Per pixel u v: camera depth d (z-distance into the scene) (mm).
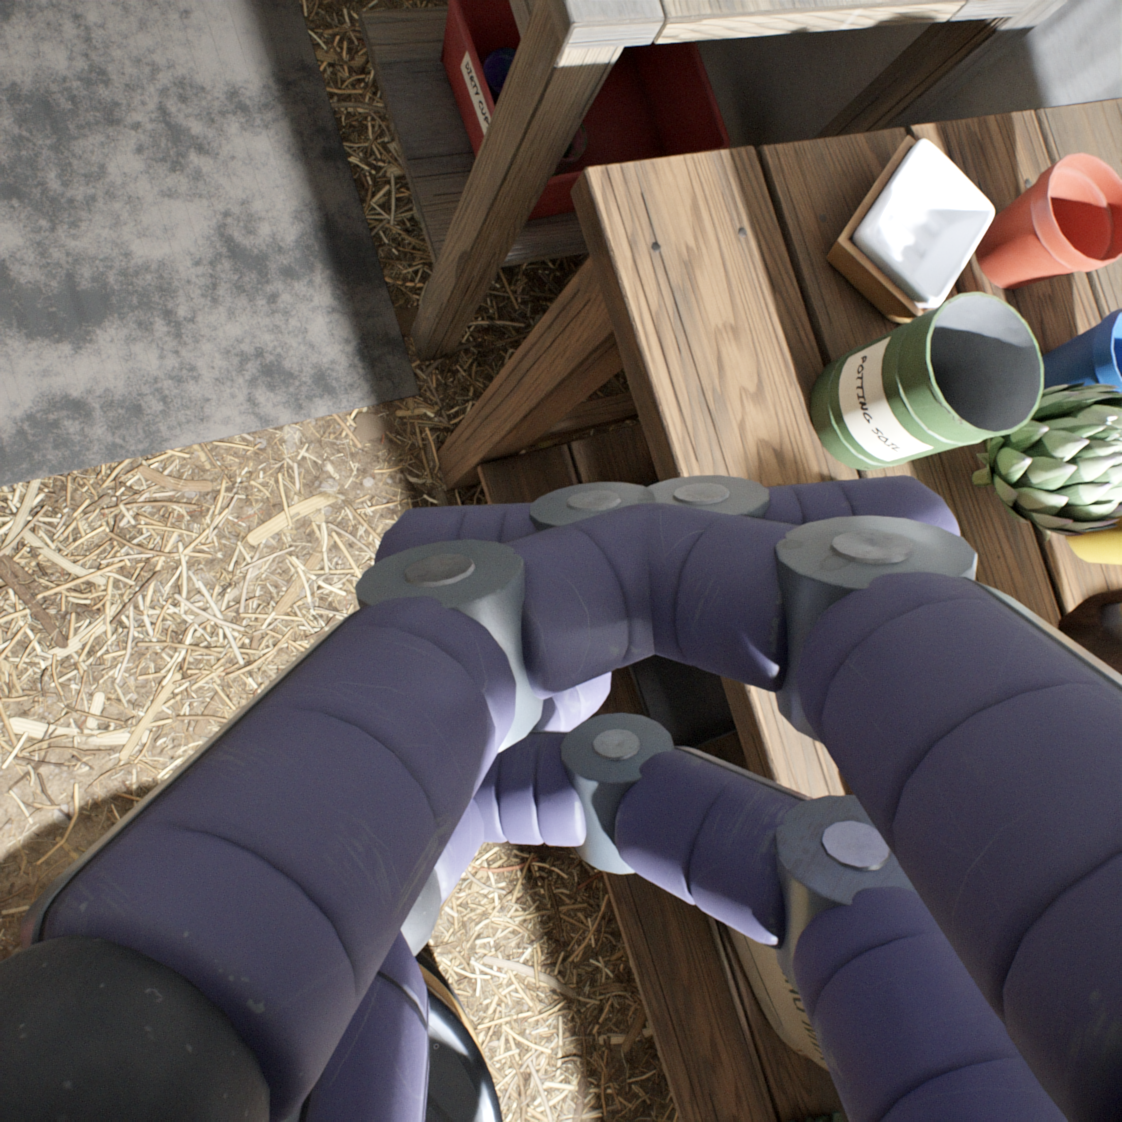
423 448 1347
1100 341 608
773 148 621
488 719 82
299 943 53
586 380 796
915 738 63
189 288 1253
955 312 535
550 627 94
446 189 1172
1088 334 630
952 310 533
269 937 52
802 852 106
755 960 1092
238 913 52
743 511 106
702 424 576
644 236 578
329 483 1293
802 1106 1172
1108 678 63
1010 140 702
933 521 106
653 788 122
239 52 1318
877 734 68
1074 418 533
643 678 1162
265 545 1253
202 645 1210
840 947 94
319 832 59
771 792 118
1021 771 54
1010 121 704
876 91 967
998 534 649
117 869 54
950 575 80
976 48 843
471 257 983
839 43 1128
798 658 89
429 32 1191
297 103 1338
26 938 54
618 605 98
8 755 1118
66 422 1181
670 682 1174
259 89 1321
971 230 617
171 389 1230
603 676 167
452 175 1178
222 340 1261
